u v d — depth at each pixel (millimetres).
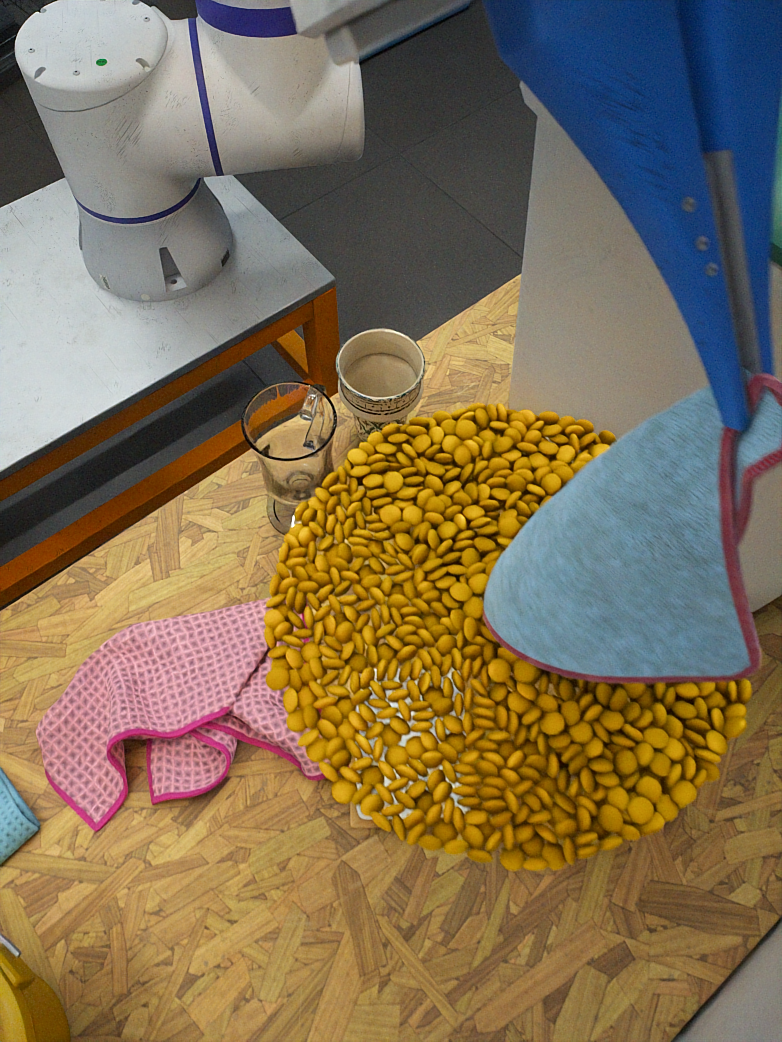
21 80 1893
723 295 199
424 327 1579
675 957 598
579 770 408
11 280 1054
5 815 619
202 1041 570
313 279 1063
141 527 751
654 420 253
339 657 438
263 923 604
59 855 623
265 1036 572
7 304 1036
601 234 534
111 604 716
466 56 1957
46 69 807
